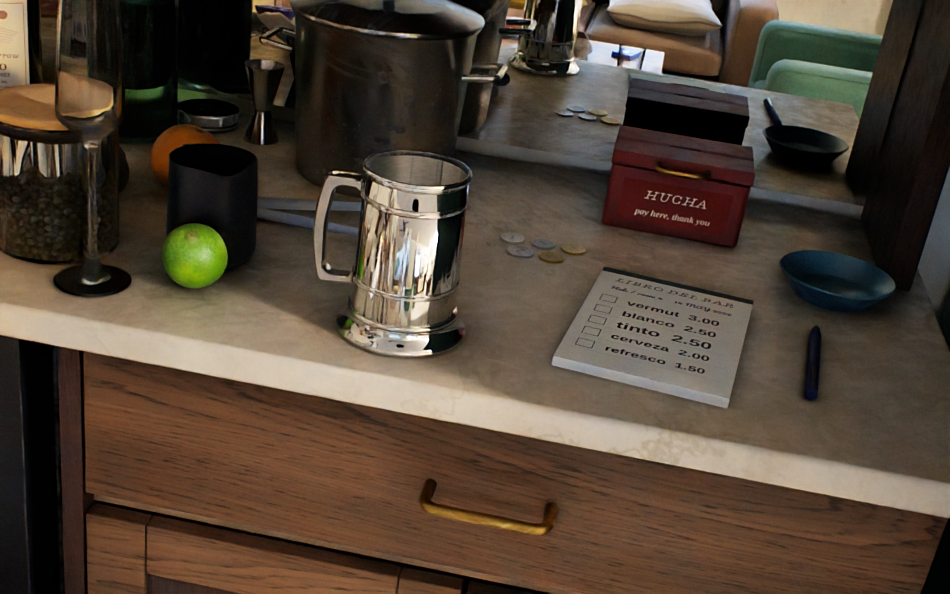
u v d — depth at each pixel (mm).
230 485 1027
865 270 1188
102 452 1034
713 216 1231
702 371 967
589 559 1000
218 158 1064
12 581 1119
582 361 956
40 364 1052
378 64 1164
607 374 952
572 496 977
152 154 1163
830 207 1400
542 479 974
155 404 1004
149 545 1069
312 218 1137
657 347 996
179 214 1015
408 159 963
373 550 1032
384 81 1173
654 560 990
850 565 962
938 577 1227
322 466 1004
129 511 1075
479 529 1005
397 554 1029
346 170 1222
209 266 976
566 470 967
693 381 950
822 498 941
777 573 976
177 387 994
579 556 1000
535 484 977
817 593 978
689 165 1212
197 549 1062
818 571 969
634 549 989
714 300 1096
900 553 950
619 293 1083
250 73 1312
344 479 1005
